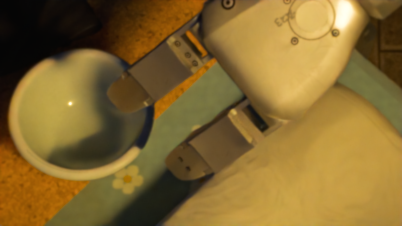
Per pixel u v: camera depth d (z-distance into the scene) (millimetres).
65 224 840
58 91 858
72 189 847
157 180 850
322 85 690
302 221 803
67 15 894
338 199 812
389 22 1894
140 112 838
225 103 874
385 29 1890
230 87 880
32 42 897
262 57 684
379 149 826
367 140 823
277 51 683
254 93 690
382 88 871
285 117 696
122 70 842
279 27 681
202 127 733
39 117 849
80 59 847
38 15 902
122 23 906
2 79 891
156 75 712
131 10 910
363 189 818
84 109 867
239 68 687
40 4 903
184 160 747
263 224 795
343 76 877
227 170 810
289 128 820
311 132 817
